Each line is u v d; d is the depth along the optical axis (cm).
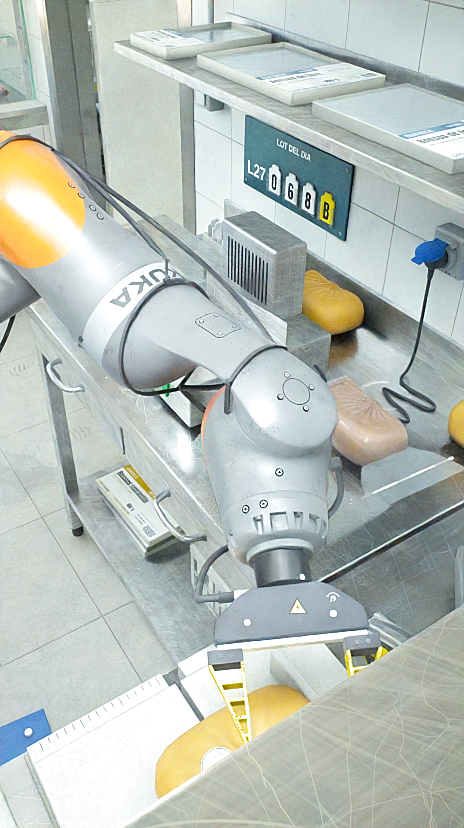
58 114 280.9
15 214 74.7
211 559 73.3
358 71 132.3
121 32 271.7
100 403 153.8
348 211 157.8
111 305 74.7
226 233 145.5
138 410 138.6
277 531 65.7
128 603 209.9
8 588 213.7
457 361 143.7
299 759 18.8
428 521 117.3
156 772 75.1
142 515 199.8
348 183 154.3
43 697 187.1
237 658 62.6
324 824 17.6
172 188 319.7
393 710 19.9
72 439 265.7
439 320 146.4
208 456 72.6
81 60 274.1
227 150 190.5
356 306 156.1
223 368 68.9
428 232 140.9
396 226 147.7
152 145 303.4
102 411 154.6
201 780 18.4
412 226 143.9
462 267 131.8
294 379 68.8
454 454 129.7
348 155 108.2
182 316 73.1
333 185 158.5
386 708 19.9
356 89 128.1
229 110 183.6
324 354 142.5
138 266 76.1
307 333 140.5
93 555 223.6
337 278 167.0
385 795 18.1
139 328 73.6
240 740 75.5
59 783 79.7
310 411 67.8
